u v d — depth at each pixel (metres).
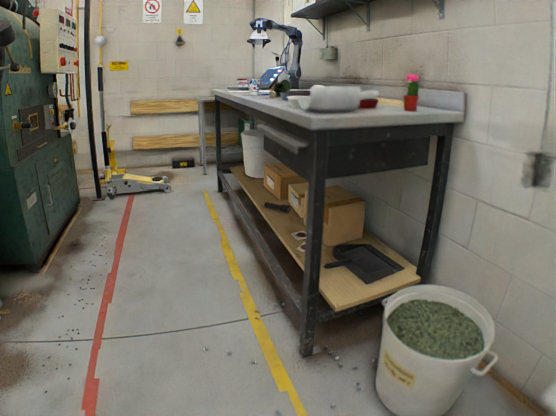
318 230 0.881
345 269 1.203
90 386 0.761
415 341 0.727
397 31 1.294
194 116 3.413
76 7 2.040
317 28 2.018
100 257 1.550
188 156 3.466
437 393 0.627
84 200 2.320
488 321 0.714
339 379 0.871
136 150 3.255
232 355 0.982
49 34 1.474
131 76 3.106
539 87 0.721
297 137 0.977
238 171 2.550
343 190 1.579
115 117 3.119
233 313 1.213
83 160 3.068
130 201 2.370
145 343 0.998
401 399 0.687
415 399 0.657
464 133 0.999
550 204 0.694
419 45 1.177
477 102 0.938
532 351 0.681
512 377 0.724
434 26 1.088
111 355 0.912
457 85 1.015
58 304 1.125
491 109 0.886
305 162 0.905
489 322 0.706
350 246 1.346
